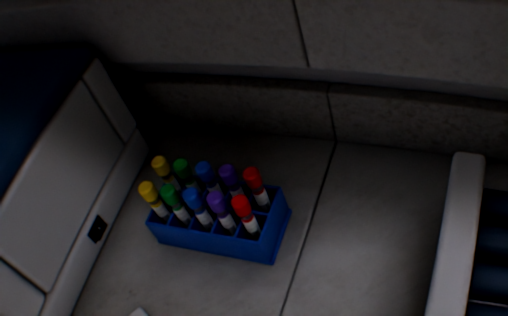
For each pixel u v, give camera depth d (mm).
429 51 420
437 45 412
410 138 569
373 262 520
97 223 549
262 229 505
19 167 436
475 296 412
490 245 422
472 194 428
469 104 508
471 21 381
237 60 487
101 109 536
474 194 428
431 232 529
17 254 439
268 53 470
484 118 510
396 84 531
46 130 458
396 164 580
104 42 505
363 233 539
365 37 425
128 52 511
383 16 401
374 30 416
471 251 402
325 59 459
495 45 394
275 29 442
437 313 379
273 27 440
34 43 529
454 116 521
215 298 523
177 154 635
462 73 430
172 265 550
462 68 425
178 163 504
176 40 481
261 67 560
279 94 562
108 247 575
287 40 450
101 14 468
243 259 539
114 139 562
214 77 583
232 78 577
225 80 577
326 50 449
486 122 515
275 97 568
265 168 603
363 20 410
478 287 406
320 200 568
